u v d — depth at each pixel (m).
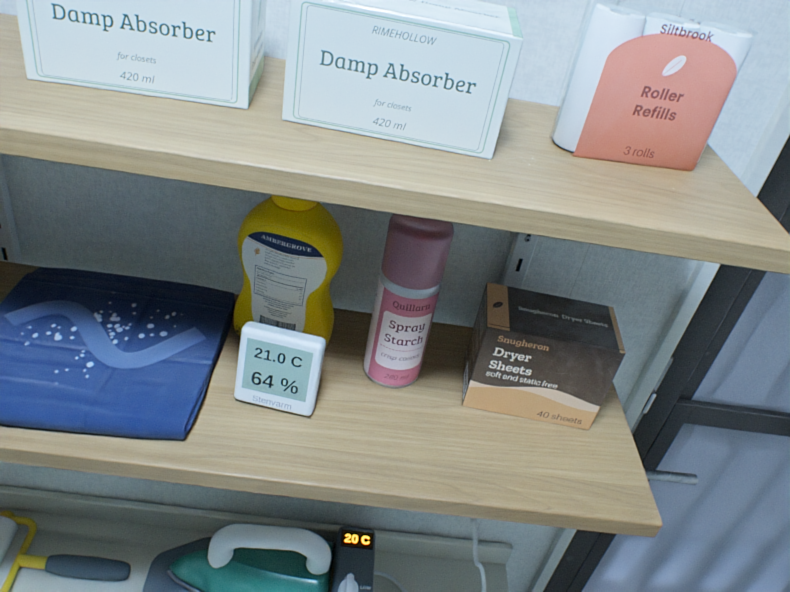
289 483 0.537
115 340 0.602
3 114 0.404
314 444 0.571
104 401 0.544
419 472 0.566
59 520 0.954
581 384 0.607
